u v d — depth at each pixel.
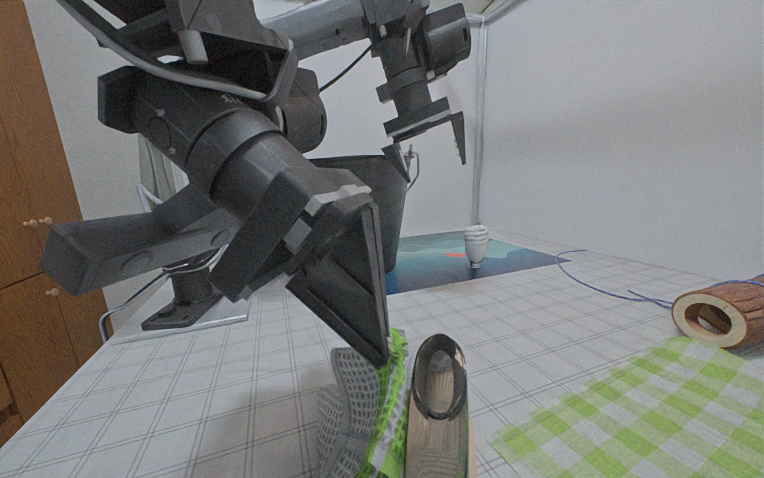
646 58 0.626
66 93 1.382
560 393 0.295
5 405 0.911
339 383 0.212
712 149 0.549
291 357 0.372
